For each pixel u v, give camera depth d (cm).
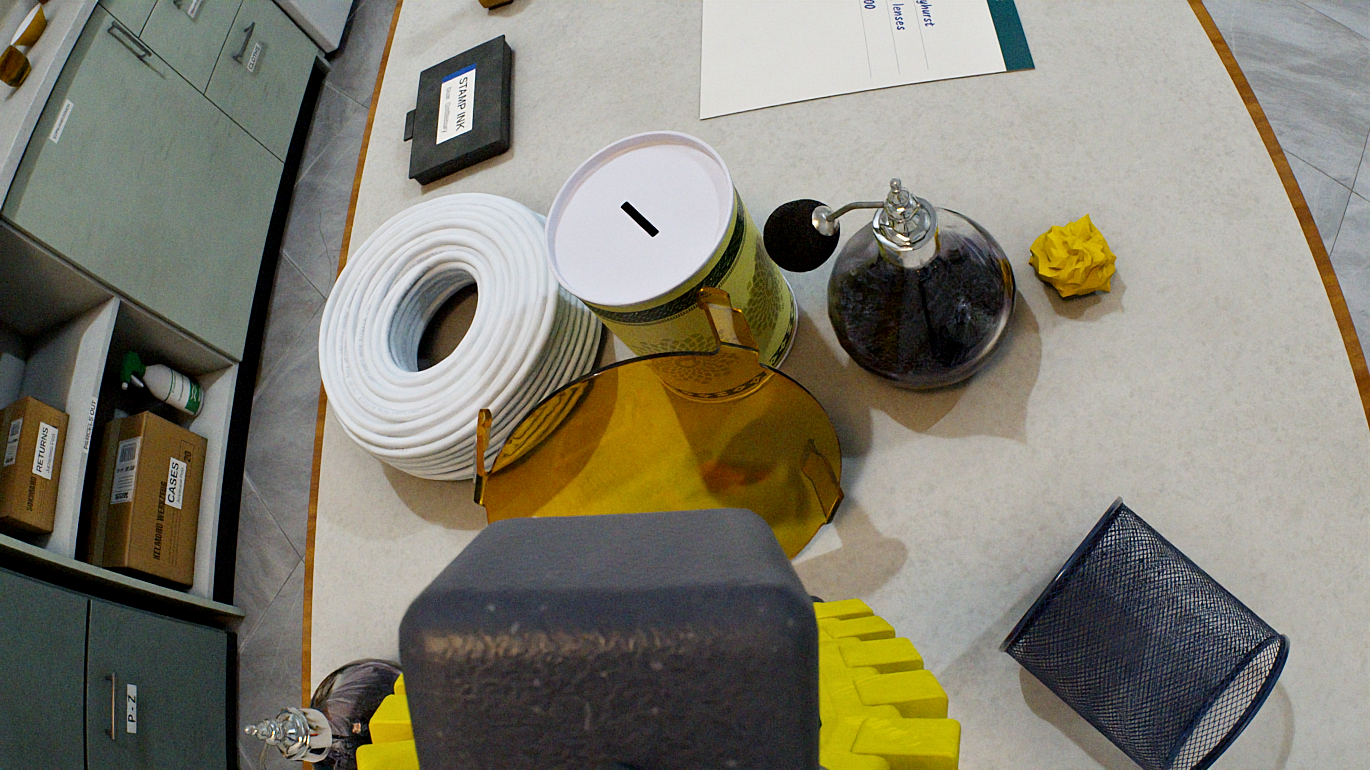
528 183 54.5
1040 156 42.7
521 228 45.9
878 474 39.5
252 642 162.8
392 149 61.4
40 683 107.9
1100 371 37.4
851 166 46.5
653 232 43.7
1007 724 32.9
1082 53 44.2
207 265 175.4
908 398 40.4
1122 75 42.7
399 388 44.6
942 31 48.0
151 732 130.0
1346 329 33.1
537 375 43.2
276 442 181.6
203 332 171.4
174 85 167.7
